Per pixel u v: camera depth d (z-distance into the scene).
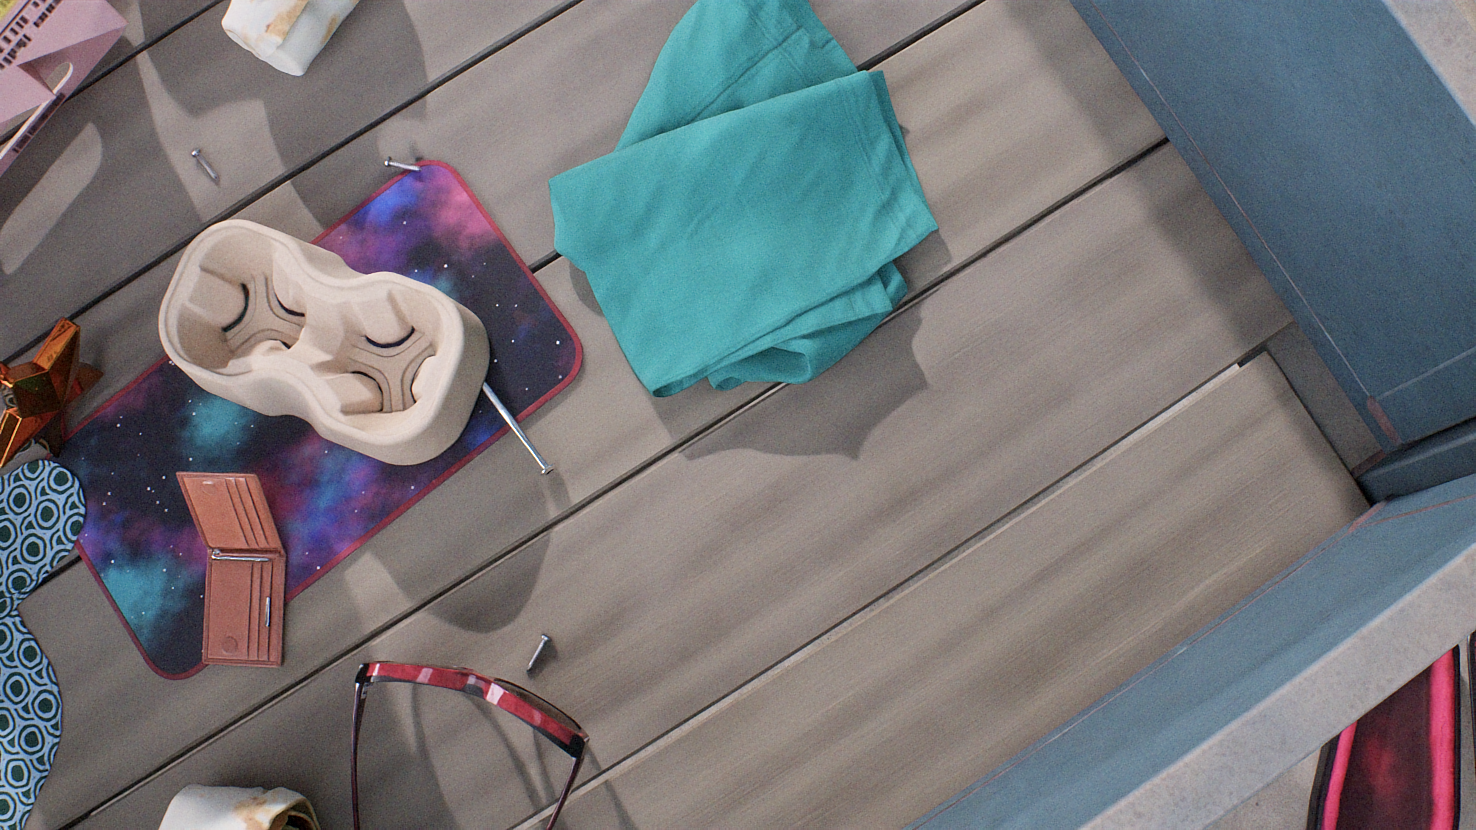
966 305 0.982
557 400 0.971
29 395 0.894
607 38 1.029
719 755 0.918
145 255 0.998
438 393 0.918
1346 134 0.771
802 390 0.971
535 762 0.919
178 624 0.936
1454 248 0.729
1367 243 0.816
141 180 1.010
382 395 0.962
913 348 0.976
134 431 0.966
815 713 0.923
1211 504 0.949
